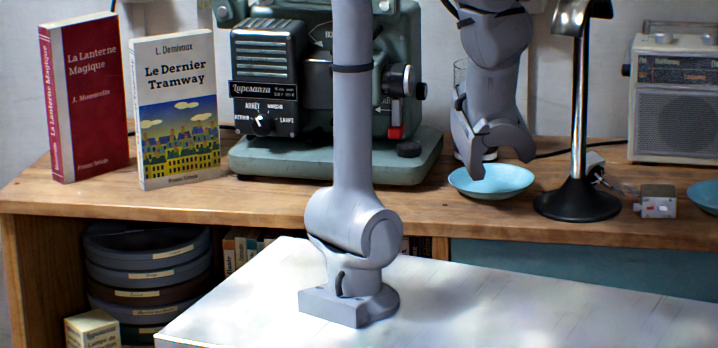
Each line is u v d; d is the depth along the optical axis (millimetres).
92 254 2420
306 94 2208
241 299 1929
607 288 1934
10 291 2277
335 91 1809
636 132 2255
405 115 2240
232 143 2410
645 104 2237
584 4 1998
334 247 1907
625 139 2384
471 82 1996
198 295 2457
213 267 2525
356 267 1847
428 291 1937
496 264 2111
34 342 2330
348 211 1834
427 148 2236
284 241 2097
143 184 2223
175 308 2428
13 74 2573
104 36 2241
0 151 2626
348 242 1834
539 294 1922
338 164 1832
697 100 2218
